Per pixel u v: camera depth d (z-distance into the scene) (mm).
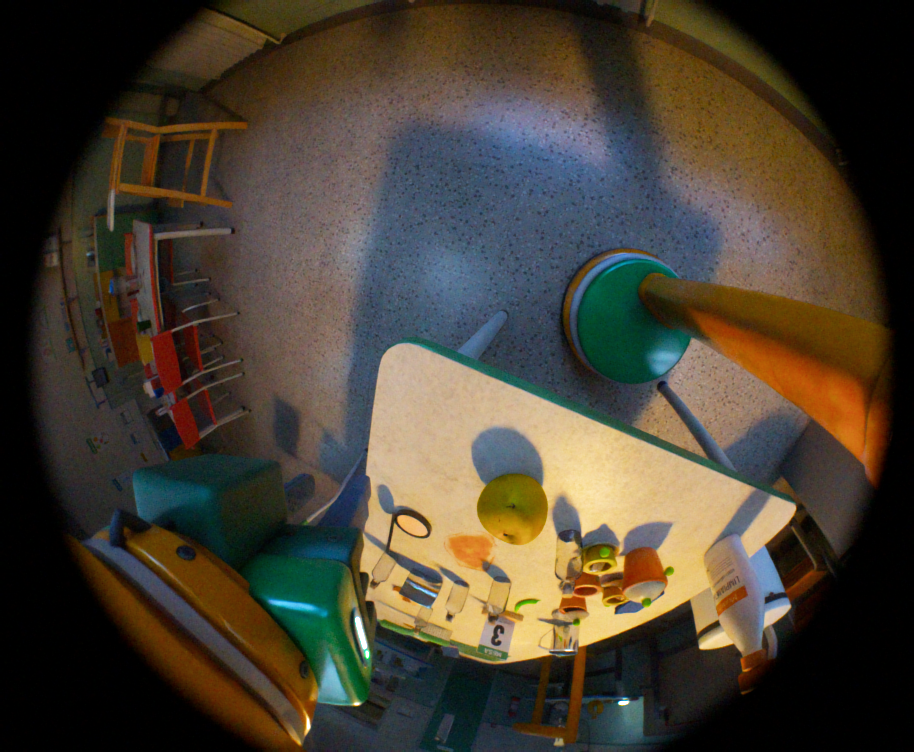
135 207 1296
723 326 249
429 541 439
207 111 951
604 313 624
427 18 516
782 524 195
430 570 491
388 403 341
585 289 655
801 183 310
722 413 721
